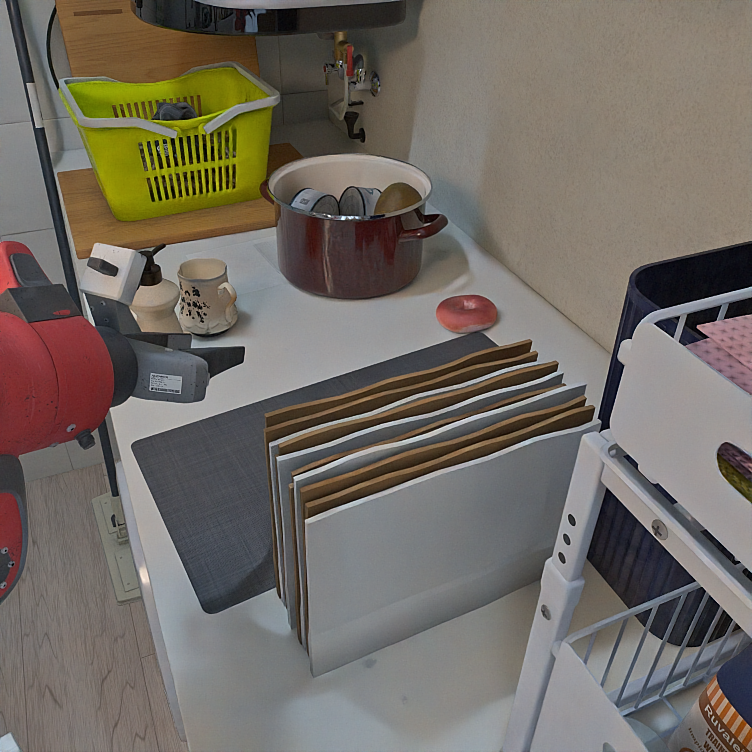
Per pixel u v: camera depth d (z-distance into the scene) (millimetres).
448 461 559
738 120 762
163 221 1314
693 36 789
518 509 632
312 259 1103
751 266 667
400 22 1273
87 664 1650
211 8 1163
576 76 974
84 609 1766
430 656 651
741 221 787
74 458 2123
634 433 329
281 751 581
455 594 657
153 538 754
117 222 1307
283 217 1105
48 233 1739
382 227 1070
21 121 1585
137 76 1565
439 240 1314
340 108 1773
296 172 1212
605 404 650
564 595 428
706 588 317
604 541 704
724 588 307
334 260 1092
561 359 1022
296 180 1220
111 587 1818
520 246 1190
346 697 619
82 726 1536
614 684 632
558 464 614
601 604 697
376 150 1633
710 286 658
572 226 1054
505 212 1208
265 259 1245
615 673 640
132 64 1553
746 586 302
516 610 691
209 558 731
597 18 914
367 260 1094
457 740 591
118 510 1863
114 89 1379
